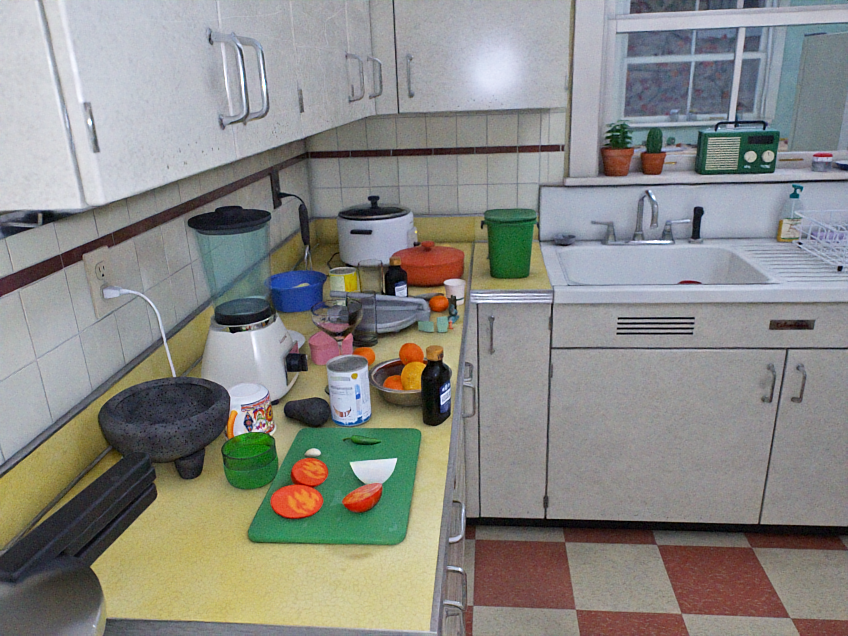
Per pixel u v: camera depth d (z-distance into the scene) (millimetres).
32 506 963
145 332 1302
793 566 2102
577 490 2159
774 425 2028
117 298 1195
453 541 1064
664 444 2073
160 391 1131
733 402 2003
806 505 2102
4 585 610
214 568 858
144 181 683
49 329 1019
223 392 1089
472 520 2345
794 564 2110
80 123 587
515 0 1921
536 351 2004
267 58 1061
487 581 2089
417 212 2488
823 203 2326
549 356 2030
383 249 2122
